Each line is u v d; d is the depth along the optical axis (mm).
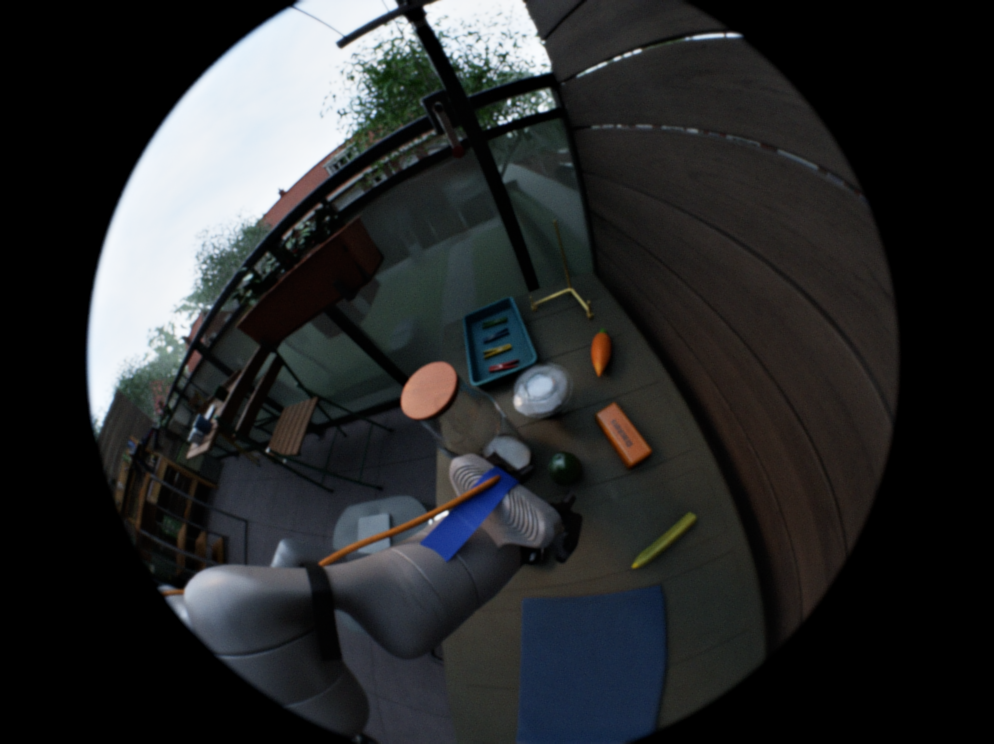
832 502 85
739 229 189
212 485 1701
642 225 413
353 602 71
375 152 475
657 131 231
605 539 293
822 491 106
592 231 712
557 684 162
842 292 79
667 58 119
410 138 468
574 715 112
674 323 436
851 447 74
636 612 204
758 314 206
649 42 117
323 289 565
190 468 1596
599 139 390
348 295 569
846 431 84
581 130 435
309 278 530
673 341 463
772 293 174
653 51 125
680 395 380
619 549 275
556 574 284
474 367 589
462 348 682
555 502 358
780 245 139
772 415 208
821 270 97
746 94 73
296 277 517
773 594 132
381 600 79
